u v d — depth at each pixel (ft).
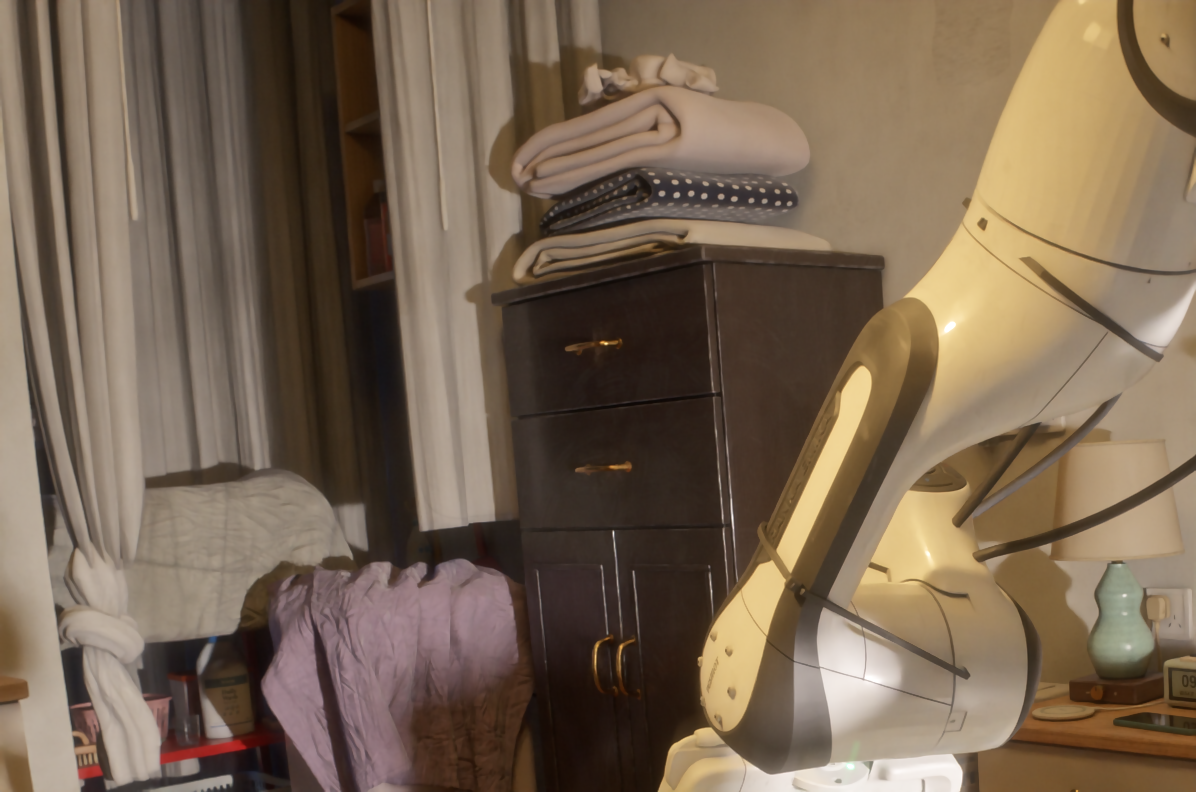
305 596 9.942
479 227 10.042
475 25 9.750
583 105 9.197
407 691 9.802
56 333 8.231
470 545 12.993
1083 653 8.673
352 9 11.560
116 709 8.465
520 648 10.344
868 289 9.176
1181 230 2.147
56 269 7.998
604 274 8.845
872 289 9.199
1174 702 7.486
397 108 9.498
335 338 13.030
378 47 9.525
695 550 8.727
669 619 8.993
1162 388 8.027
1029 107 2.123
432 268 9.640
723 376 8.442
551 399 9.474
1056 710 7.485
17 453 7.572
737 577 8.619
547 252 9.476
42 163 7.940
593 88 8.948
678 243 8.636
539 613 9.910
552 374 9.426
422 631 9.905
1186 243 2.169
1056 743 7.179
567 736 9.933
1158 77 1.790
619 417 9.024
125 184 8.150
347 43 11.747
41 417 8.116
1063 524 7.633
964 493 2.813
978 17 8.440
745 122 8.870
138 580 10.152
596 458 9.243
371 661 9.709
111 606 8.396
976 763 7.783
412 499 13.469
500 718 10.244
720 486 8.499
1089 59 2.042
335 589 9.850
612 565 9.299
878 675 2.564
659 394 8.733
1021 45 8.274
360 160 11.923
